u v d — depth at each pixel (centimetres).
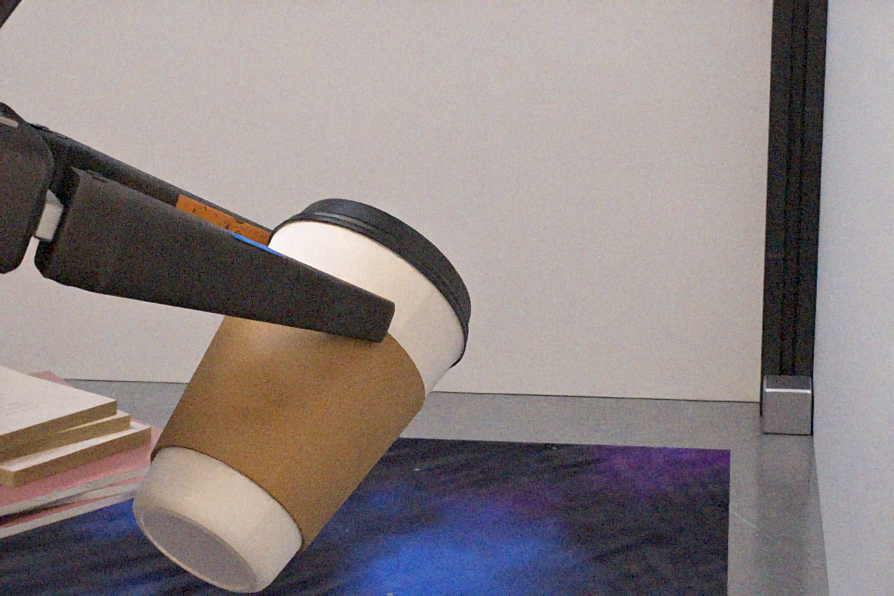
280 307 52.1
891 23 84.8
